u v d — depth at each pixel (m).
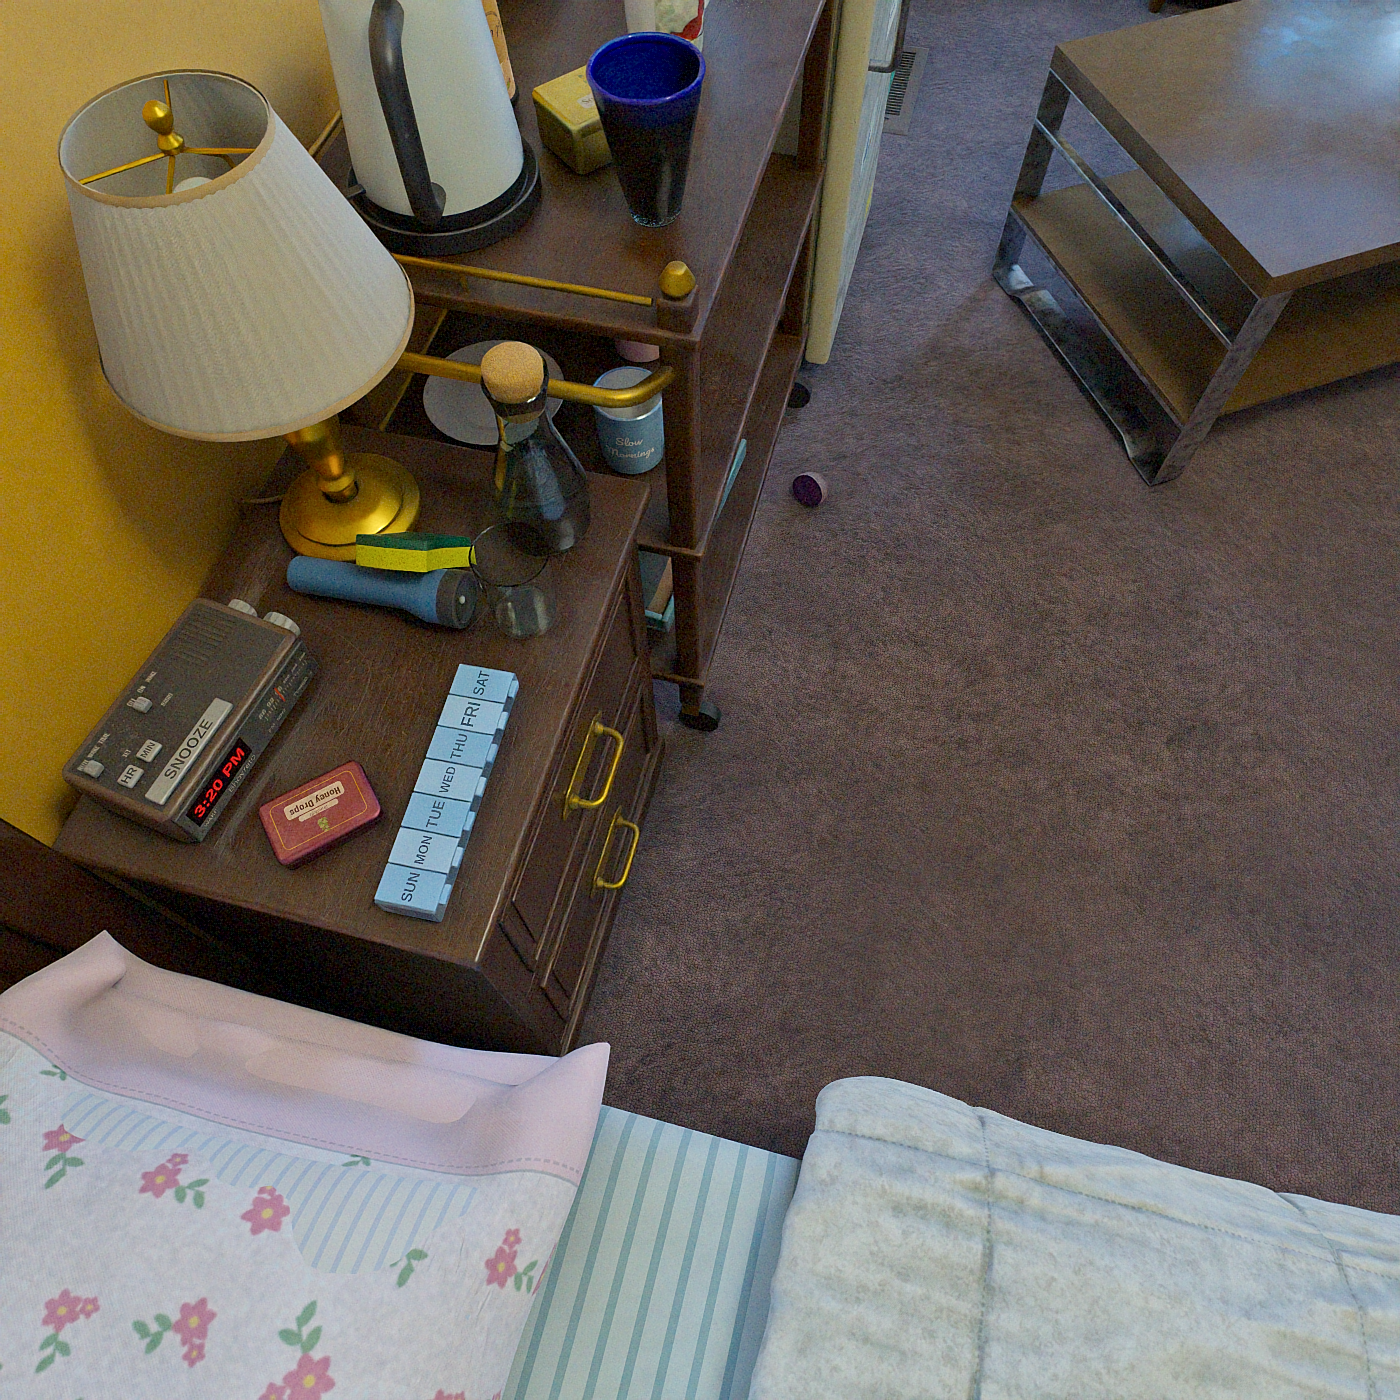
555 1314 0.693
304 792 0.827
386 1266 0.617
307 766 0.863
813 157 1.442
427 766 0.834
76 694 0.898
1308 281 1.423
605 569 0.956
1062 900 1.433
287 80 0.995
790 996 1.376
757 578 1.701
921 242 2.092
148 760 0.799
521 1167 0.676
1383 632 1.634
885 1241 0.655
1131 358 1.716
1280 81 1.598
